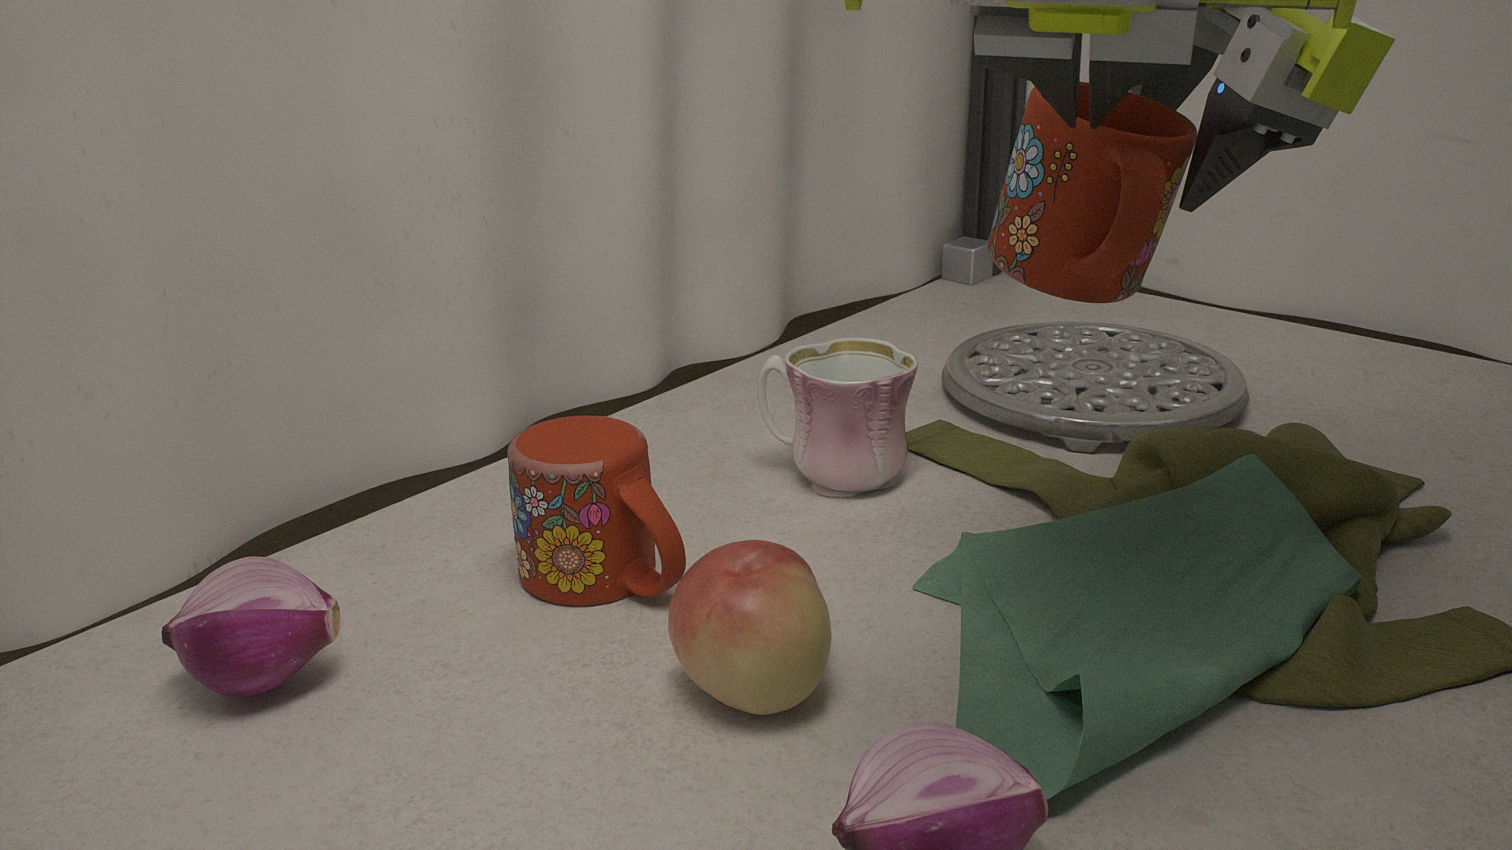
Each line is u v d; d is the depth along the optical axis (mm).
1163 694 592
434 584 754
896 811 506
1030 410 923
